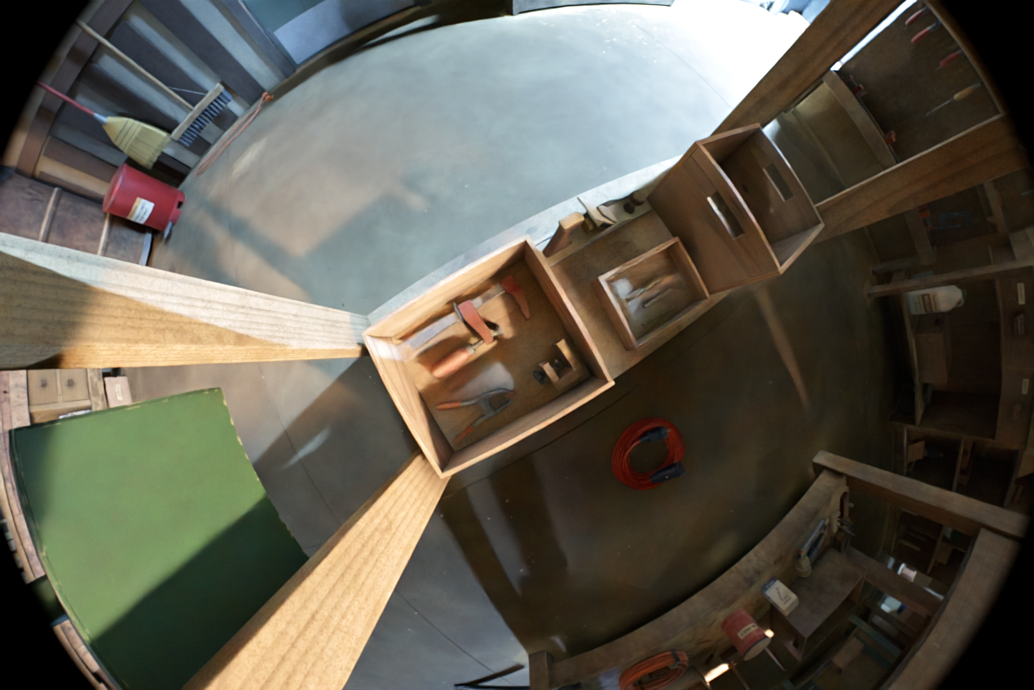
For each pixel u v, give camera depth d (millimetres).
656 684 397
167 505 67
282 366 642
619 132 679
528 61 694
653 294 478
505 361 472
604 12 724
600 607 613
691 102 694
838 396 646
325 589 120
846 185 695
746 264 345
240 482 137
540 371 440
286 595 93
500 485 633
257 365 641
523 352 472
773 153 310
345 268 655
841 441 638
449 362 441
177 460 90
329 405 638
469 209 663
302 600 98
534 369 471
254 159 676
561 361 472
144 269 82
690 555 622
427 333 458
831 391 648
